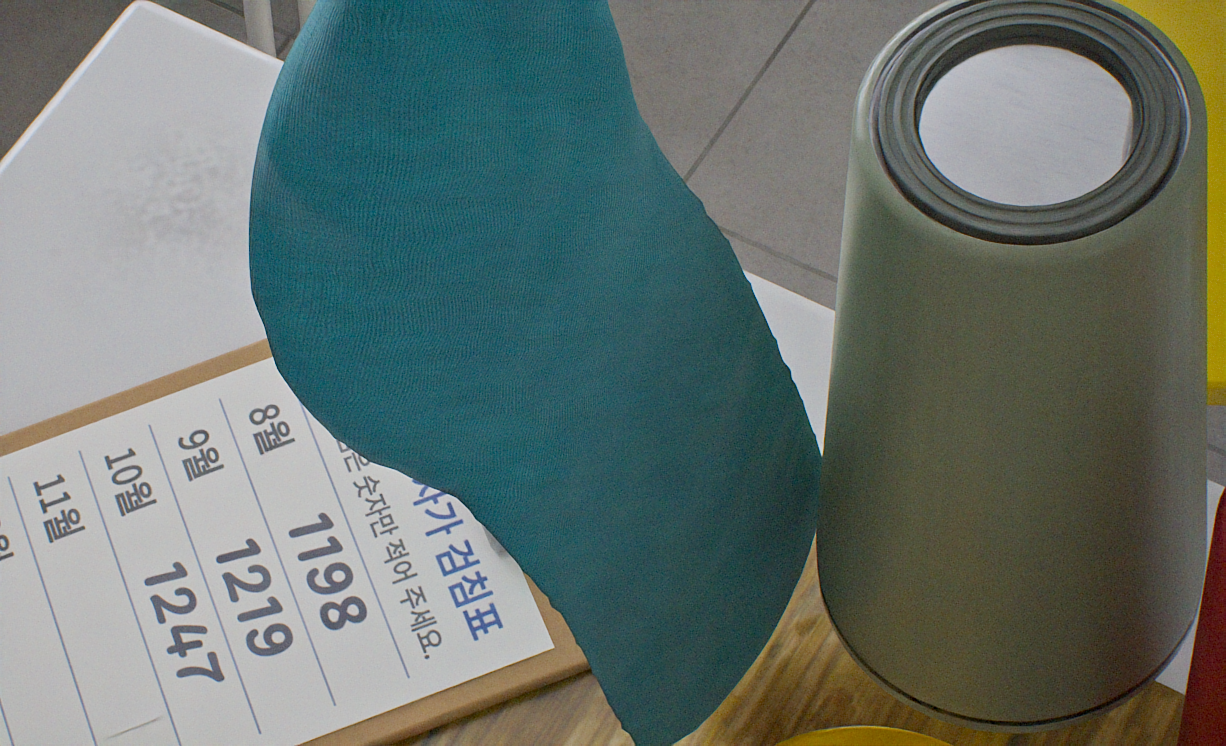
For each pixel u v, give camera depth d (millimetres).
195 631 806
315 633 801
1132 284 594
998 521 653
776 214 2062
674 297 630
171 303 866
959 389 620
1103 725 765
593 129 565
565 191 572
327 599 806
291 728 788
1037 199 591
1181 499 673
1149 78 598
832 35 2131
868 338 633
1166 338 618
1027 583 670
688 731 763
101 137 899
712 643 742
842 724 774
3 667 808
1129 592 684
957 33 610
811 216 2057
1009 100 603
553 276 586
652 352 633
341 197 555
